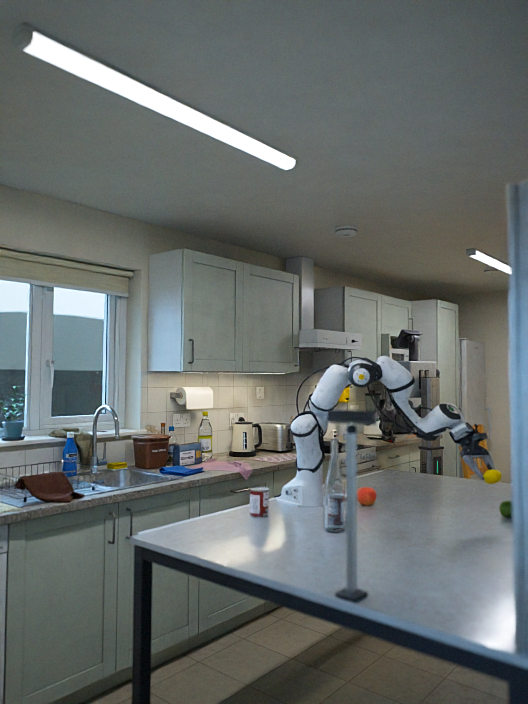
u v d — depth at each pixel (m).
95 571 2.460
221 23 1.488
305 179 2.664
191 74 1.741
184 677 2.672
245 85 1.805
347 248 4.095
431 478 3.106
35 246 2.888
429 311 5.319
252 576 1.590
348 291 4.571
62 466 2.965
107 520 2.504
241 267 3.587
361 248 4.092
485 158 2.395
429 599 1.417
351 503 1.429
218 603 3.023
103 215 3.201
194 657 2.862
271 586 1.545
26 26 1.489
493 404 6.077
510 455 5.946
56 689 2.302
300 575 1.581
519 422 1.155
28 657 2.223
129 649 2.585
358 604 1.383
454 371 5.558
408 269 4.882
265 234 3.705
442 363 5.341
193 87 1.820
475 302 6.243
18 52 1.628
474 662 1.201
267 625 3.234
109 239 3.227
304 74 1.737
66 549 2.358
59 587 2.330
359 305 4.711
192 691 2.554
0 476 2.718
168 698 2.497
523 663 1.129
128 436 3.296
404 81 1.775
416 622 1.283
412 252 4.213
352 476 1.430
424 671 2.740
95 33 1.535
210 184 2.742
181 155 2.383
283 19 1.470
